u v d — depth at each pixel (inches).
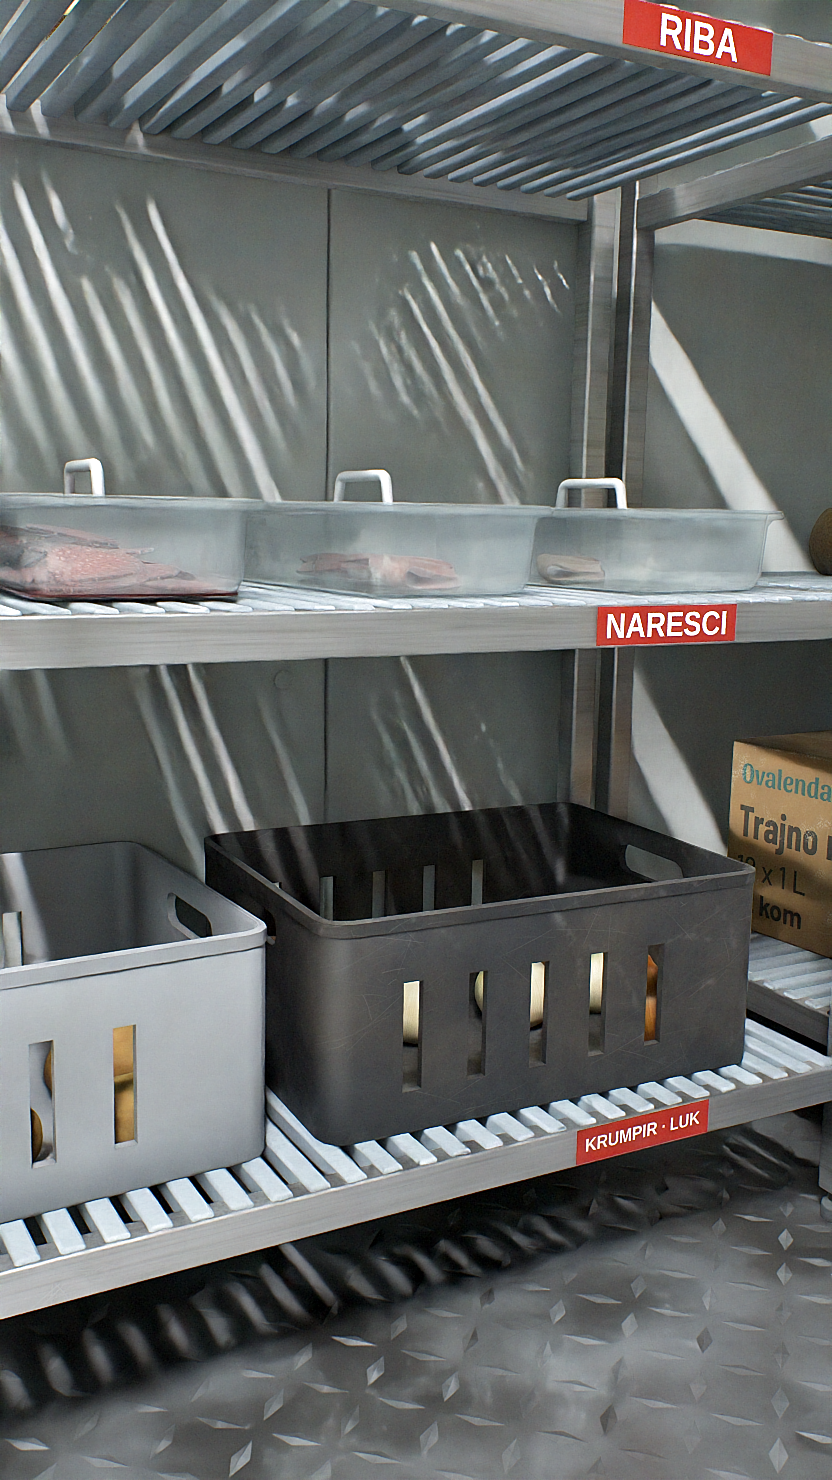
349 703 55.62
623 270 57.92
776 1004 52.47
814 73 38.45
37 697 49.40
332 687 55.12
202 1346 39.61
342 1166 37.55
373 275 53.19
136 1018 35.24
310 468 53.17
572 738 59.01
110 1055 35.03
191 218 49.42
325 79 41.12
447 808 58.73
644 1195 48.83
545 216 54.83
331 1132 38.66
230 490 51.72
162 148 46.93
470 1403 37.30
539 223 56.41
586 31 34.74
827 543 57.57
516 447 57.56
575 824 53.88
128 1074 38.32
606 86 41.60
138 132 46.46
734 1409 37.31
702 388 61.84
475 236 55.07
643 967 42.58
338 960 37.75
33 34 37.36
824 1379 38.70
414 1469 34.73
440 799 58.49
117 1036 40.90
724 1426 36.61
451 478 56.28
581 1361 39.23
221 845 47.80
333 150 48.46
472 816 52.37
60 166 46.98
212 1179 36.74
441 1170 38.17
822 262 64.07
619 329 58.41
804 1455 35.59
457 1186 38.53
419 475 55.54
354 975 37.91
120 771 51.35
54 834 50.51
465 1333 40.44
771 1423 36.79
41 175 46.73
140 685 51.20
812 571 64.28
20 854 44.75
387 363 54.06
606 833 51.95
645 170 50.52
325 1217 36.53
